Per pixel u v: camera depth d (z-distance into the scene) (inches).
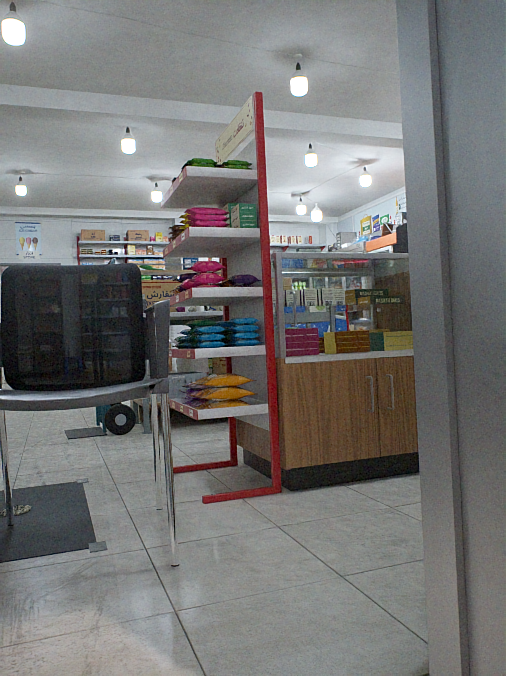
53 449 127.12
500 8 22.36
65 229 404.37
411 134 28.11
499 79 22.57
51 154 281.86
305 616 45.56
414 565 54.51
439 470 26.40
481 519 24.57
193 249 91.20
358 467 86.99
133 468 103.53
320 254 83.99
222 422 156.84
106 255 401.13
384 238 344.39
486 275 23.70
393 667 38.01
